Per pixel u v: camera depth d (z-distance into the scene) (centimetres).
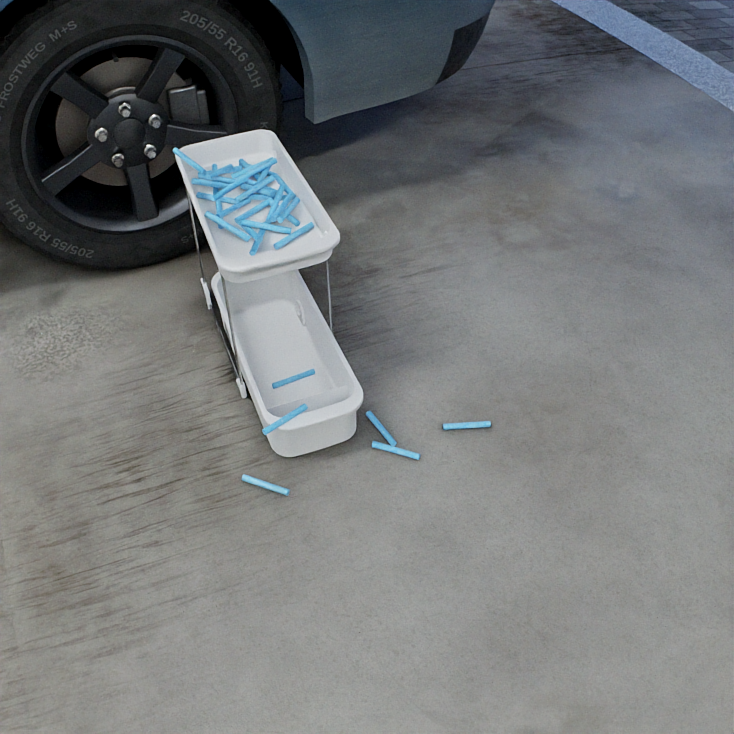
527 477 121.8
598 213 174.5
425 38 149.7
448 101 215.2
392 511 117.7
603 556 111.1
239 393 135.3
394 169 187.8
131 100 136.5
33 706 93.9
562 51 245.2
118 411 132.4
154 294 154.9
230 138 134.9
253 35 135.2
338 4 134.0
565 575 109.0
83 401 134.1
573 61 239.1
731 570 108.1
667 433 127.6
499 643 101.7
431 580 109.1
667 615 103.5
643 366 139.1
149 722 93.3
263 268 111.8
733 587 106.0
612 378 137.0
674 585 106.9
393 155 192.7
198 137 146.4
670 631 101.7
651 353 141.5
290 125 205.3
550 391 134.9
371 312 150.0
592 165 190.1
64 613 104.4
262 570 110.4
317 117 150.7
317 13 133.1
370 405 133.1
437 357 141.1
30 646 100.3
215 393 135.3
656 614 103.7
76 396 135.0
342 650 101.4
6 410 132.5
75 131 140.6
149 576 109.3
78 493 119.8
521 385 136.0
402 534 114.7
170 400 134.2
